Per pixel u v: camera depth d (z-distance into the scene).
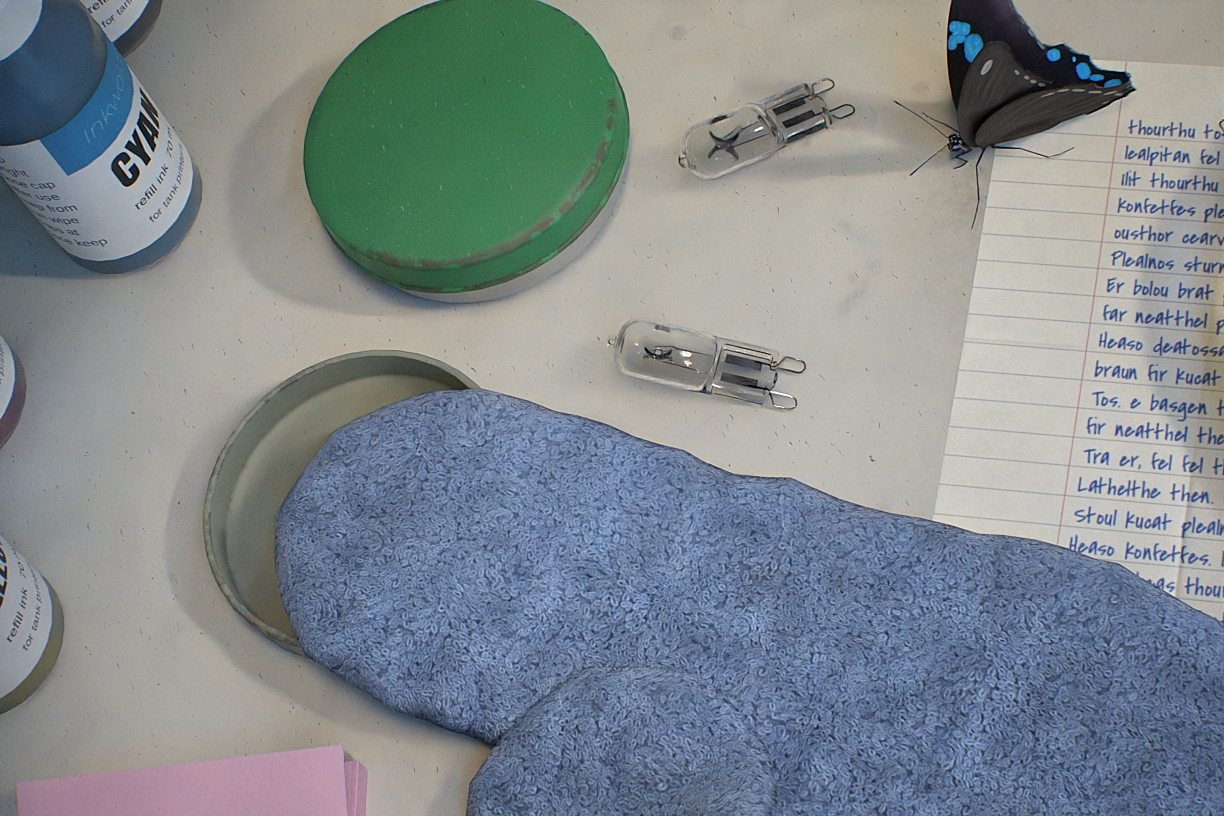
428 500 0.533
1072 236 0.549
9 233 0.623
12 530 0.582
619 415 0.557
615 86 0.570
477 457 0.536
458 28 0.586
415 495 0.534
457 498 0.532
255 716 0.544
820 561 0.520
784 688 0.509
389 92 0.582
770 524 0.526
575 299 0.573
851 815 0.493
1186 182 0.548
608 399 0.559
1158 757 0.483
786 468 0.541
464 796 0.524
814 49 0.589
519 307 0.576
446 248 0.559
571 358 0.566
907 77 0.579
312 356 0.583
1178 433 0.522
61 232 0.590
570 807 0.504
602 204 0.566
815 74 0.586
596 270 0.575
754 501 0.529
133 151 0.575
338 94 0.586
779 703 0.507
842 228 0.565
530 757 0.509
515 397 0.546
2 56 0.536
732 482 0.535
